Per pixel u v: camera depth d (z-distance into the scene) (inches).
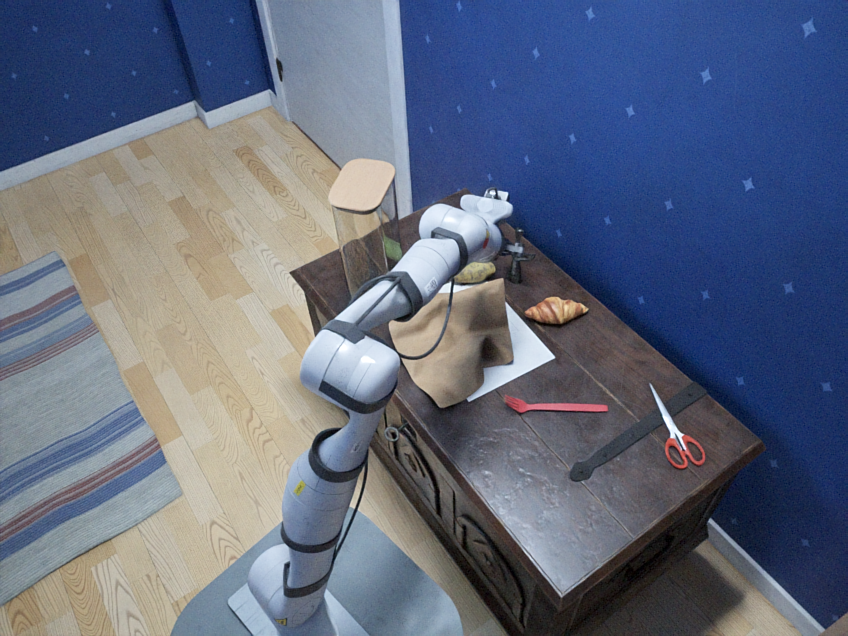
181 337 85.84
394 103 80.02
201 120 116.62
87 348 84.68
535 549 46.68
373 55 80.23
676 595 63.69
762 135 42.18
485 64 62.68
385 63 78.68
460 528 57.43
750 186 44.64
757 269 47.27
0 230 100.17
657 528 47.59
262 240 96.78
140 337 86.07
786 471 53.94
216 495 71.82
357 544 55.70
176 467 74.10
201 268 93.60
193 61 106.69
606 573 45.90
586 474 50.04
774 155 42.11
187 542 68.61
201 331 86.36
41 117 103.45
